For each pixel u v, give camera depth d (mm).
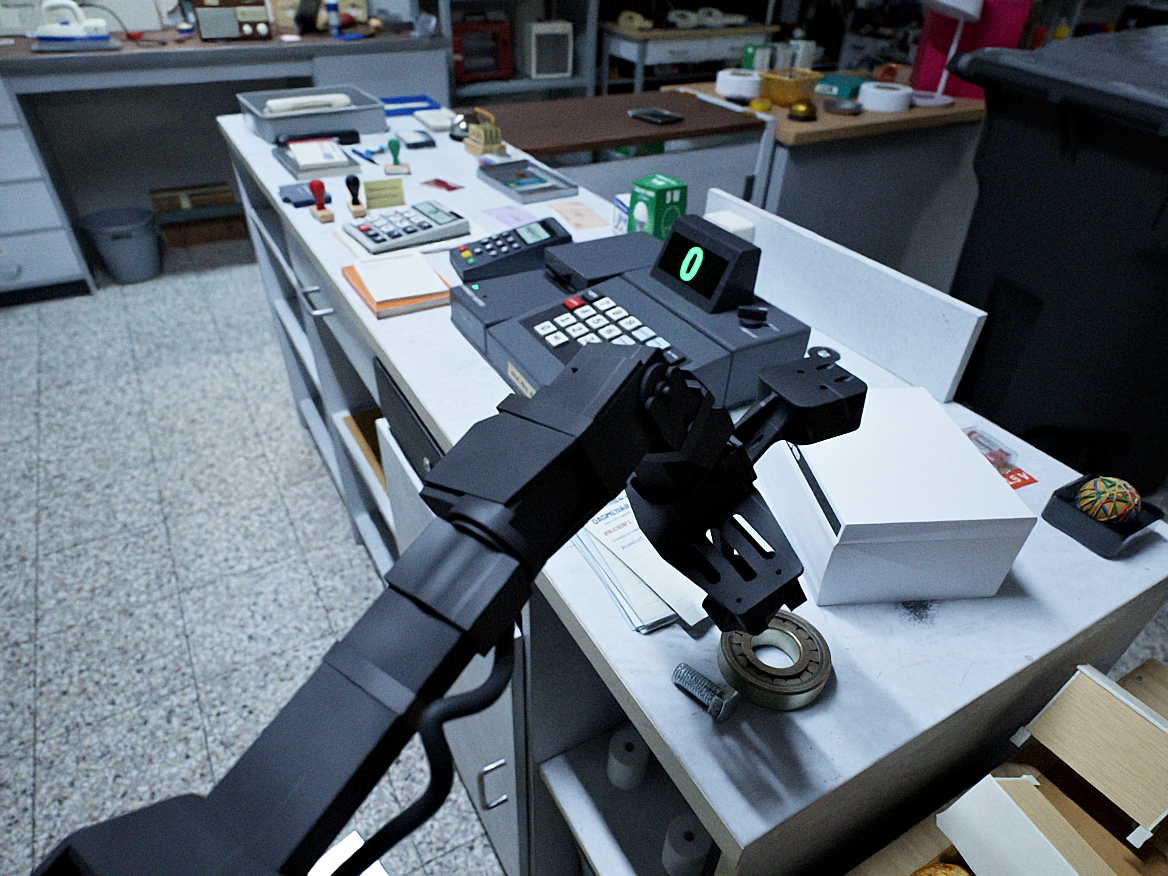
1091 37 1917
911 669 541
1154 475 2111
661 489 387
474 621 270
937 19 2321
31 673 1590
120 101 3245
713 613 415
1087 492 654
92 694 1553
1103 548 651
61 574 1819
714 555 388
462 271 1037
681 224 858
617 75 4132
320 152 1473
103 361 2631
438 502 318
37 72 2570
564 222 1268
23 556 1863
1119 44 1837
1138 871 547
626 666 536
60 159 3254
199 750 1459
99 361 2630
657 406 326
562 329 825
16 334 2768
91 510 2007
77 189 3346
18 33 2825
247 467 2175
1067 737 573
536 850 1045
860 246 2442
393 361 876
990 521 543
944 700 520
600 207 1336
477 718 1027
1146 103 1475
